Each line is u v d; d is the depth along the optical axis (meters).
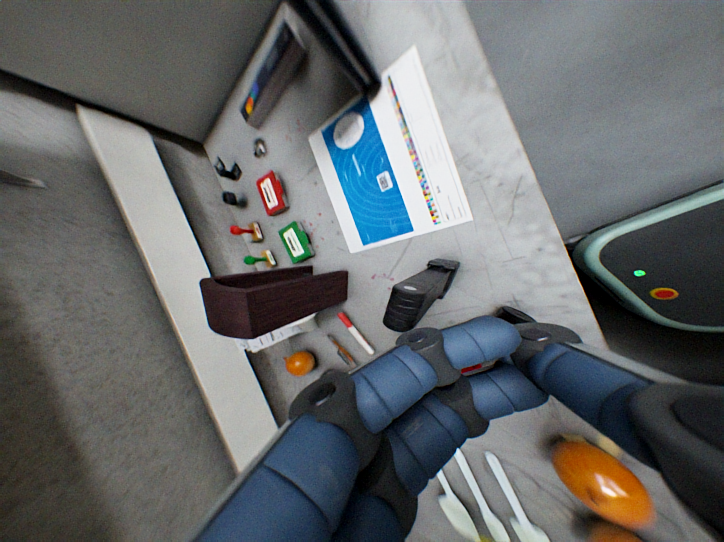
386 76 0.277
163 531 0.339
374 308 0.387
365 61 0.242
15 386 0.283
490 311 0.278
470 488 0.367
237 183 0.537
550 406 0.266
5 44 0.307
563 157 0.777
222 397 0.425
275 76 0.352
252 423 0.451
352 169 0.340
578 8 0.677
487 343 0.053
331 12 0.187
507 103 0.826
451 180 0.265
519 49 0.772
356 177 0.340
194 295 0.447
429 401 0.056
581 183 0.768
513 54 0.784
